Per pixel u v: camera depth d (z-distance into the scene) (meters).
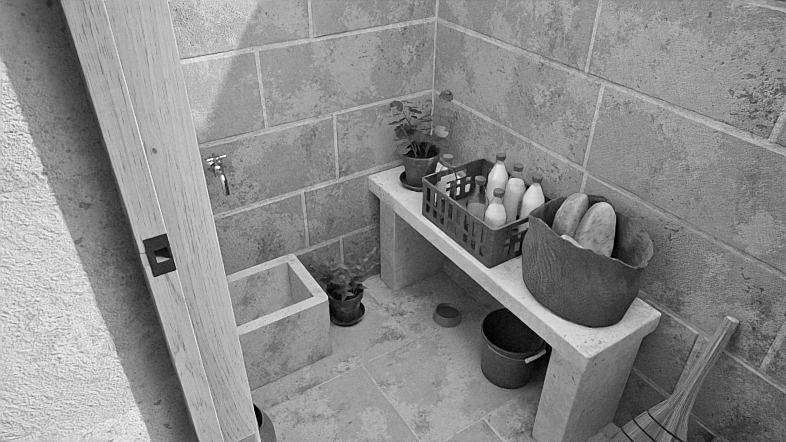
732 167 1.359
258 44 1.833
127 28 0.433
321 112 2.085
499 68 1.950
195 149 0.511
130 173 0.477
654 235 1.613
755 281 1.399
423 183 2.027
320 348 2.208
